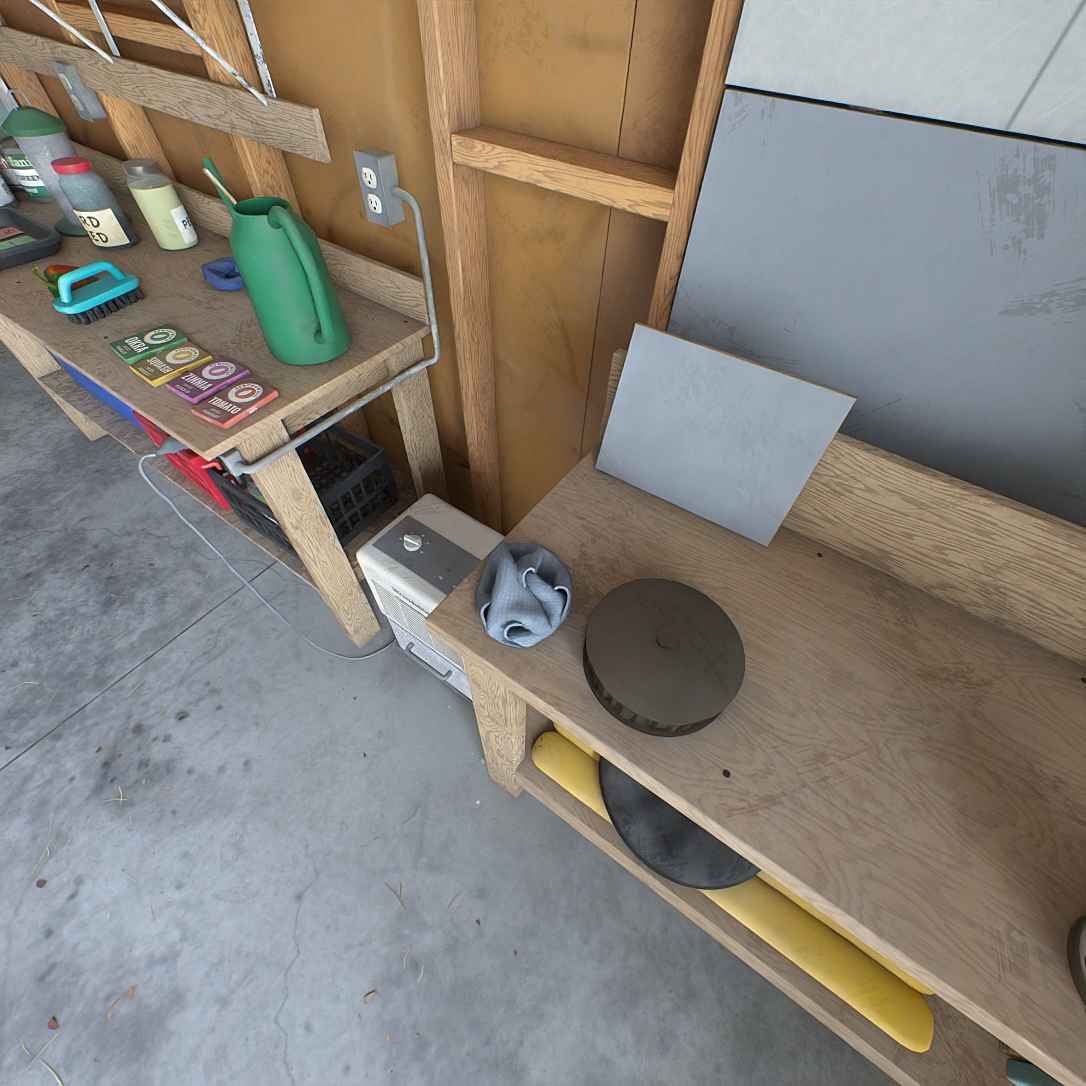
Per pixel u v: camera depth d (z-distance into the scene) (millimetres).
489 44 745
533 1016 1015
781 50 501
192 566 1672
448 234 908
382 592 1156
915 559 627
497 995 1033
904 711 547
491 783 1287
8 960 1036
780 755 512
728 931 878
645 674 507
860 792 492
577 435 1176
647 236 791
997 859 461
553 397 1141
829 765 507
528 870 1172
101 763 1279
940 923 429
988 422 603
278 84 1021
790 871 448
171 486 1897
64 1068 944
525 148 749
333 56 907
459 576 1063
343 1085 945
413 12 778
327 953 1064
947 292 548
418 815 1234
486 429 1293
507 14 706
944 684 569
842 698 553
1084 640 570
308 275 766
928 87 461
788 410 588
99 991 1012
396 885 1143
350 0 823
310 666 1467
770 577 655
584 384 1063
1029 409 572
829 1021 845
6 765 1272
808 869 450
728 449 647
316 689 1424
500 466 1445
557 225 867
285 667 1462
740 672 519
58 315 1029
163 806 1224
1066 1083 388
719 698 498
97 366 922
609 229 819
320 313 819
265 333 920
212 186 1381
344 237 1202
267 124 962
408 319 1077
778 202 583
